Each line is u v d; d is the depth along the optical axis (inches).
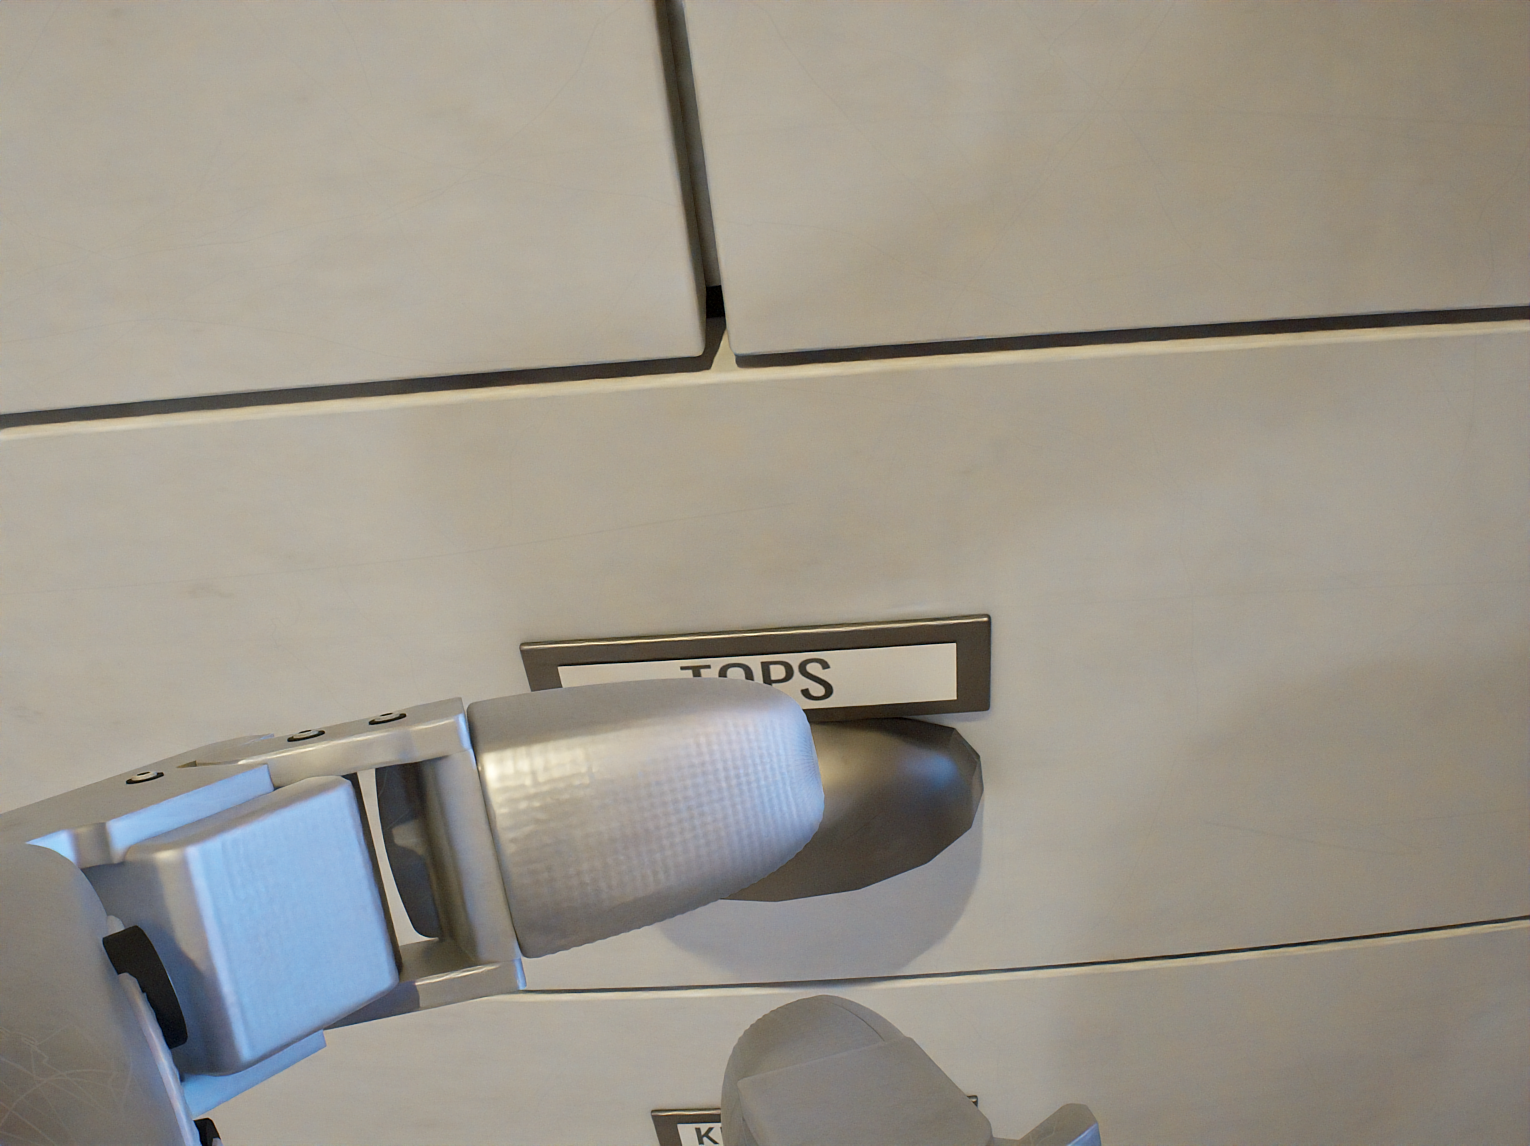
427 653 14.13
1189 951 16.79
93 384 12.36
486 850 6.28
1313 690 14.09
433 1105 19.47
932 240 11.27
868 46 10.35
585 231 11.34
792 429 12.40
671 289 11.63
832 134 10.77
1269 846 15.57
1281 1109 19.17
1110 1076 18.56
